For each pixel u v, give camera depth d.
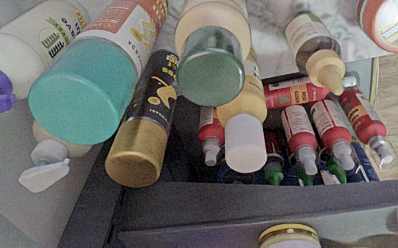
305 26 0.311
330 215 0.280
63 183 0.417
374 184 0.295
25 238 0.333
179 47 0.205
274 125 0.596
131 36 0.230
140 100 0.298
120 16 0.242
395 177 1.839
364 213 0.276
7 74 0.249
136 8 0.267
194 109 0.580
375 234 0.299
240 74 0.164
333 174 0.504
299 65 0.327
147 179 0.259
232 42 0.171
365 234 0.300
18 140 0.351
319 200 0.299
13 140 0.343
